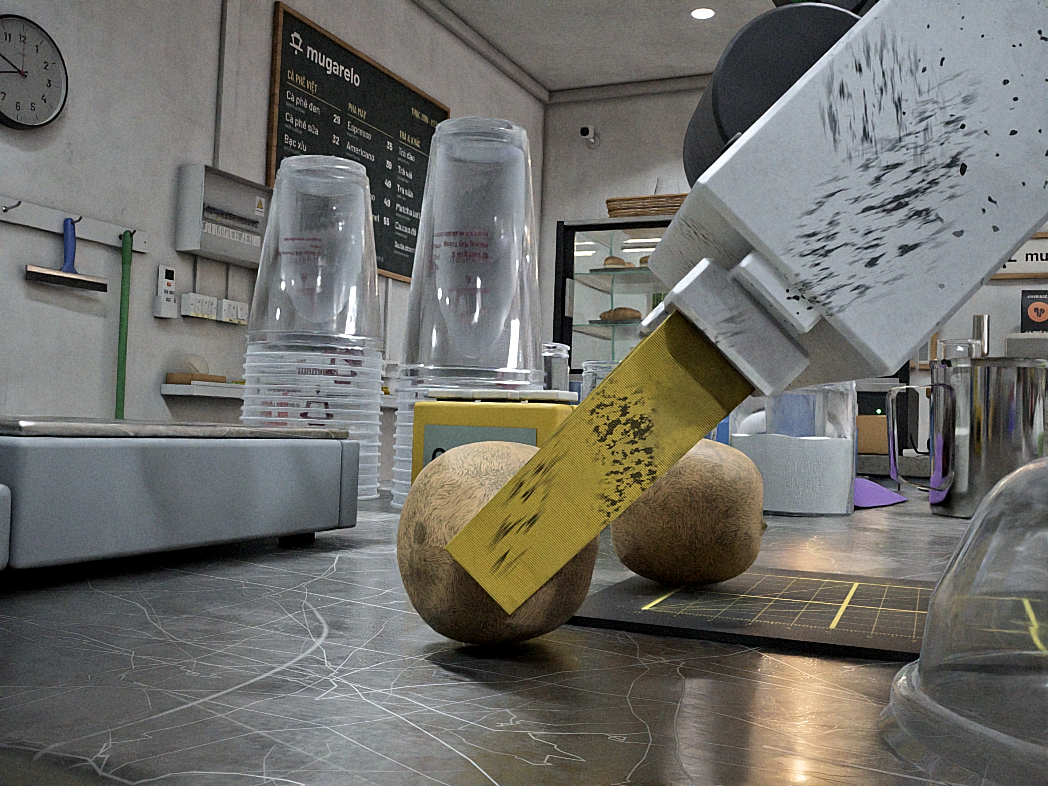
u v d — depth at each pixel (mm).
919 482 2064
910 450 4755
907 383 2327
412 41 4314
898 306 190
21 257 2564
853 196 191
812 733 174
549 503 209
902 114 191
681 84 5268
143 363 2953
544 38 4820
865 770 155
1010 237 190
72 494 305
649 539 309
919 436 4741
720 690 202
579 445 208
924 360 4738
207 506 359
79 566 330
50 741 154
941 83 191
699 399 204
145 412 2963
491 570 212
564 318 2710
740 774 152
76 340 2729
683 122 5296
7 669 196
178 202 3064
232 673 201
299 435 416
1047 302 4447
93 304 2780
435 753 157
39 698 177
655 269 282
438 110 4508
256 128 3395
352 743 160
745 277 193
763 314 199
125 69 2865
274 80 3448
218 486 364
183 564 344
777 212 191
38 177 2605
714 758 159
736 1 4320
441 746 160
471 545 212
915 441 2640
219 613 261
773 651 240
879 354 190
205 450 358
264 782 141
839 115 191
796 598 305
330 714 175
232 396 3119
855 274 190
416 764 151
